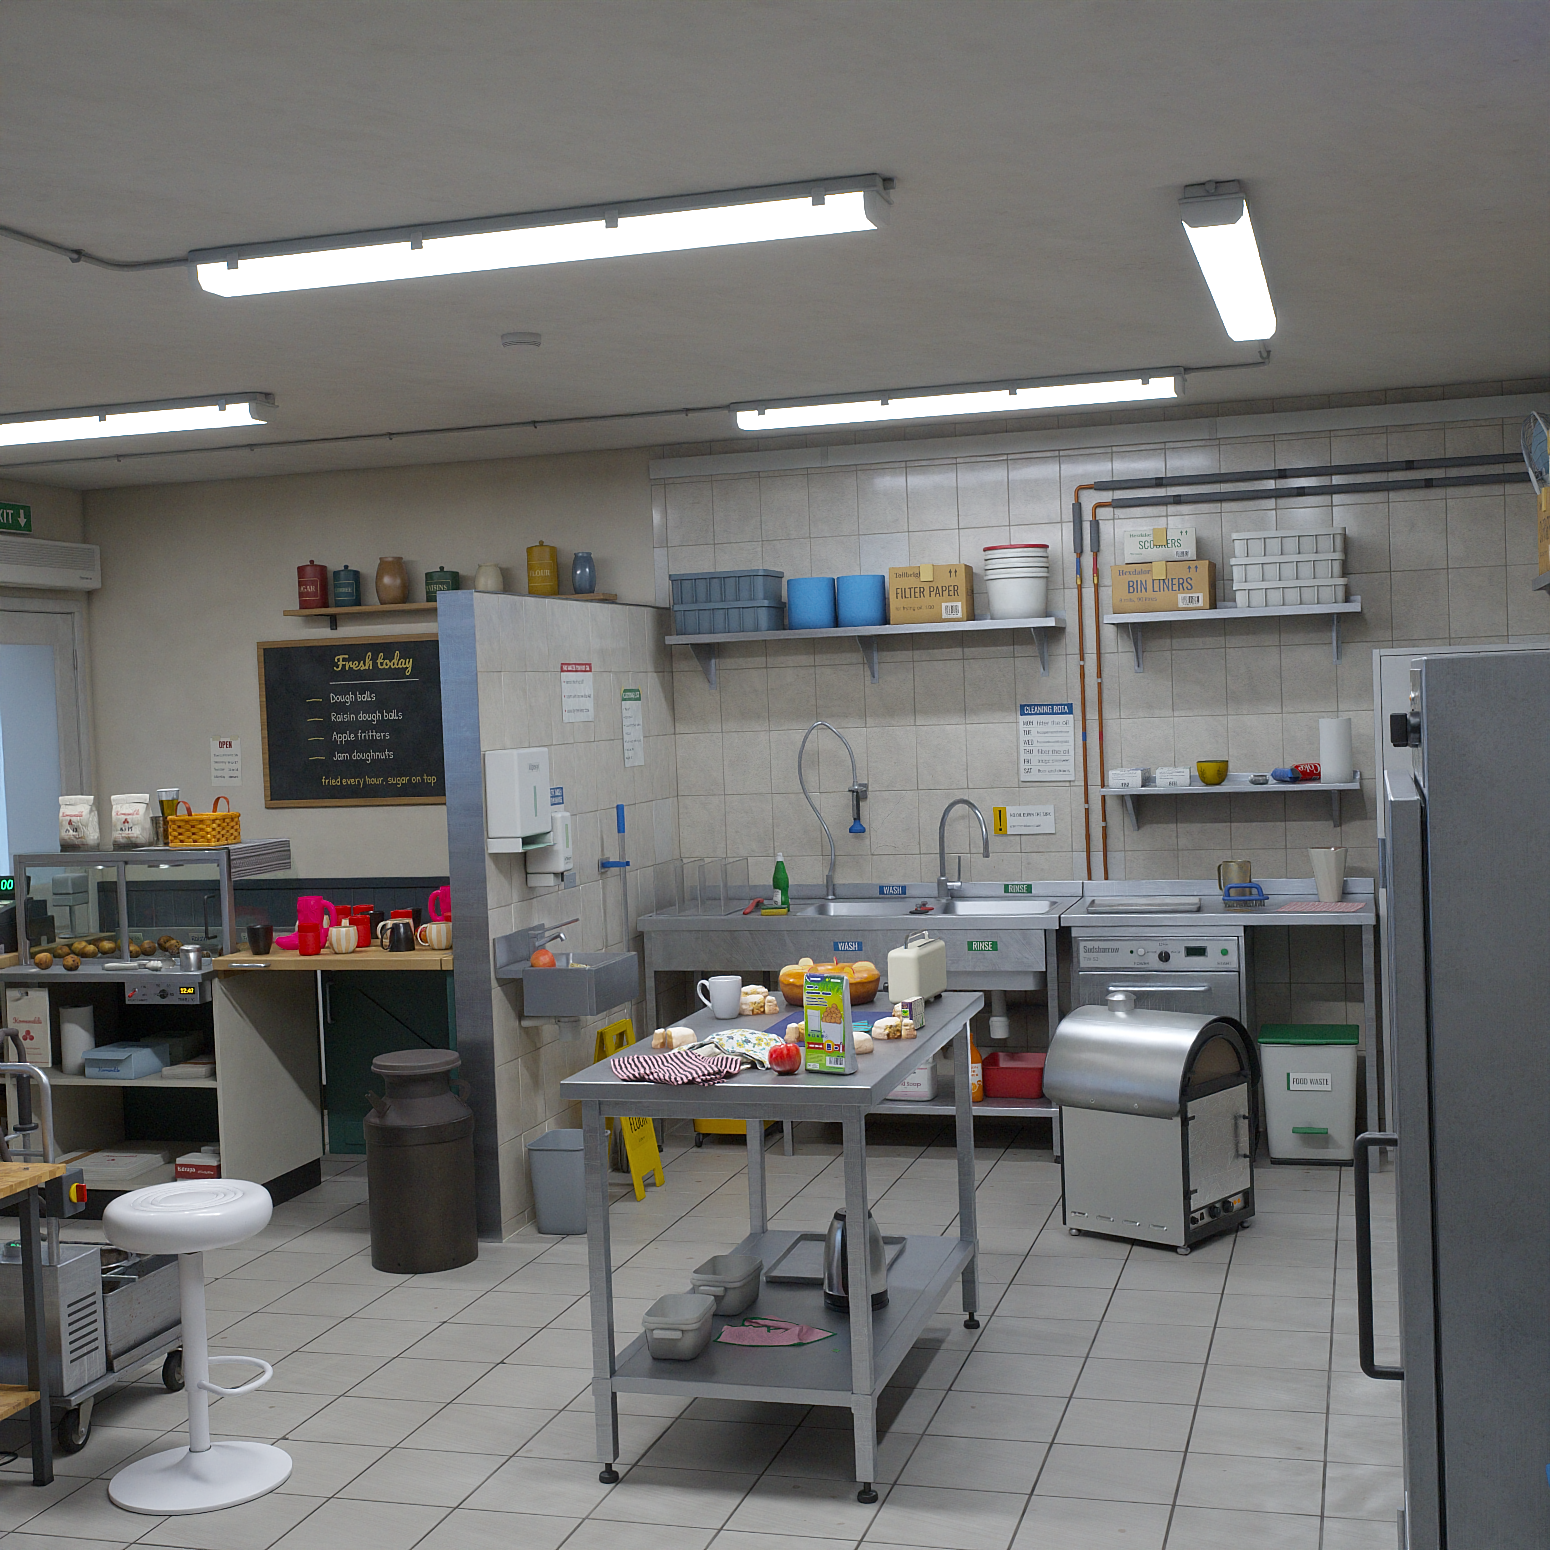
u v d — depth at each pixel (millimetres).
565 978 6440
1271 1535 4073
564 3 2979
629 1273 6108
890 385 6838
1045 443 7749
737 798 8211
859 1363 4299
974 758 7930
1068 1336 5360
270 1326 5723
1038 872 7882
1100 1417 4761
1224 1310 5529
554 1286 6004
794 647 8113
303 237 4380
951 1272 5155
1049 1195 6842
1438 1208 2517
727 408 7142
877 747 8037
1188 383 7065
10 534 8511
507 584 8447
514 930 6675
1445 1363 2522
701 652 8084
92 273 4653
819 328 5715
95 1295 4864
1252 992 7450
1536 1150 2479
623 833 7422
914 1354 5263
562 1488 4460
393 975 7306
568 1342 5474
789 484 8085
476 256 4272
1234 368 6654
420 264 4312
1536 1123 2478
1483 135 3924
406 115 3509
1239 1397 4859
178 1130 7603
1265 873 7640
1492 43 3347
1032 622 7538
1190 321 5839
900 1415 4826
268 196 4022
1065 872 7852
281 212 4154
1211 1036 6169
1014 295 5344
